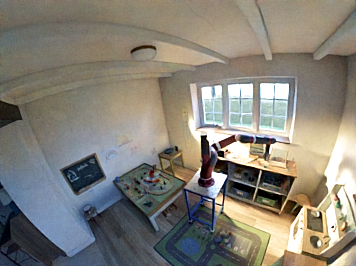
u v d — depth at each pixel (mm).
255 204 1777
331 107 890
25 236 753
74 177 1650
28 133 924
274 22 474
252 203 1811
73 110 1510
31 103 1022
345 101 728
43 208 955
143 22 501
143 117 2516
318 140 1131
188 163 3066
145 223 1810
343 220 494
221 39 848
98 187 2003
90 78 1282
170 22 548
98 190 2008
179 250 1356
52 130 1323
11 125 647
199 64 1831
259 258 1040
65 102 1394
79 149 1681
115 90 1955
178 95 2426
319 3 176
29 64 401
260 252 1102
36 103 1077
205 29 669
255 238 1289
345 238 357
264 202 1648
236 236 1393
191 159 2937
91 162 1853
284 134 1614
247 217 1621
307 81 995
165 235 1587
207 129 2393
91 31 376
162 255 1309
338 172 812
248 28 616
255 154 1762
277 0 277
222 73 1694
